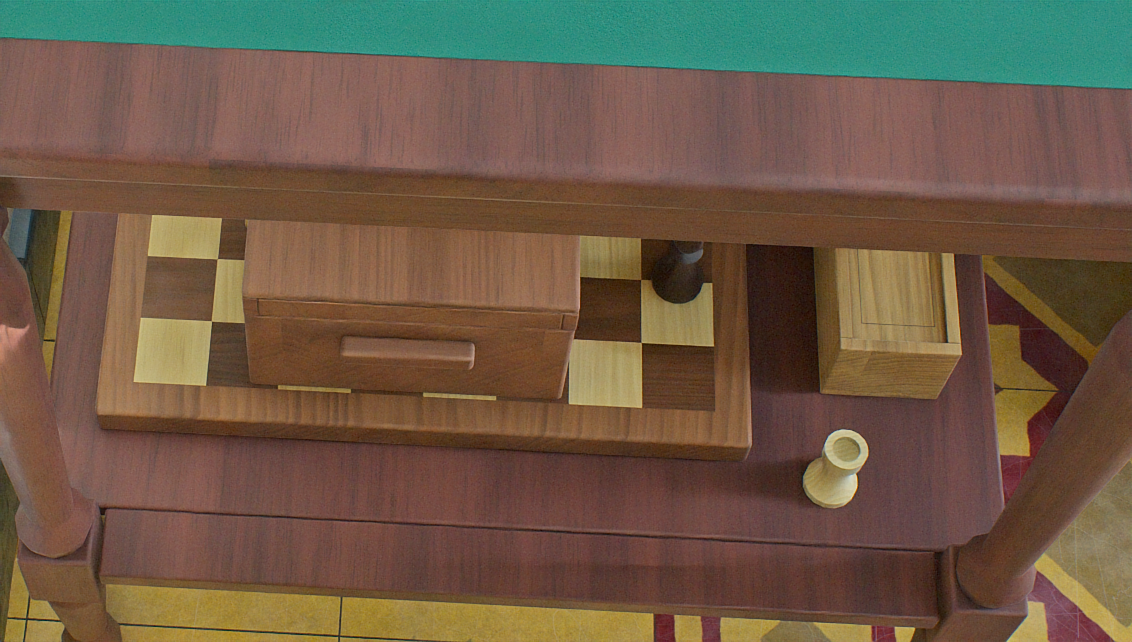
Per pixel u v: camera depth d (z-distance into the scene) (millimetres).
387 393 1249
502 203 852
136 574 1225
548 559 1227
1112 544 1440
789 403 1271
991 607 1186
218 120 756
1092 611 1419
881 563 1225
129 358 1261
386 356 1182
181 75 764
